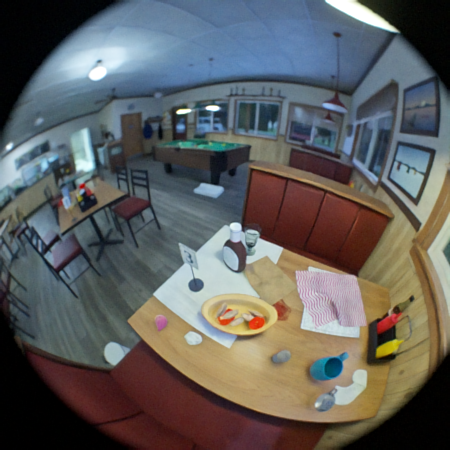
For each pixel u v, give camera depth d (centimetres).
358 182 167.6
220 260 71.4
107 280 121.6
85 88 143.0
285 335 43.4
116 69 136.7
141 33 61.5
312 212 102.6
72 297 89.2
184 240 185.4
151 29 60.8
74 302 86.1
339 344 36.8
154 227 200.8
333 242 102.1
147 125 517.0
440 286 16.4
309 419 14.1
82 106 247.0
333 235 100.3
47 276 90.0
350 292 55.2
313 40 84.7
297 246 119.4
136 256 155.6
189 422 22.8
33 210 192.9
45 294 70.5
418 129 33.7
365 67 89.8
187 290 56.9
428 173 32.2
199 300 53.9
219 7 43.2
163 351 35.4
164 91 437.4
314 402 17.9
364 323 41.2
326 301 52.2
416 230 41.9
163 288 55.8
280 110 360.9
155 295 52.5
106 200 112.2
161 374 42.7
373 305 47.3
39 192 206.1
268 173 109.9
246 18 64.9
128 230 190.3
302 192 100.9
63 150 338.9
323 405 17.0
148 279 134.3
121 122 411.2
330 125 310.7
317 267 69.5
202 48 147.5
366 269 90.4
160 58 157.8
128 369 39.0
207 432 18.9
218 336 42.9
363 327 39.9
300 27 64.5
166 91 443.4
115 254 152.2
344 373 26.1
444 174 19.4
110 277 125.5
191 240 186.4
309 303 53.2
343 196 90.3
